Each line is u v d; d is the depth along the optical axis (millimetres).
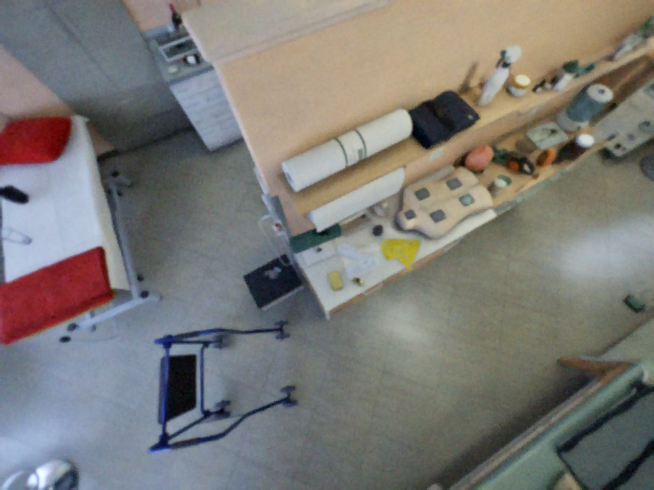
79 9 1890
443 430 1965
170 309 2314
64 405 2058
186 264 2461
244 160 2883
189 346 2201
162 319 2284
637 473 1351
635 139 2515
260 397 2059
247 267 2442
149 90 2528
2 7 1723
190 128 3059
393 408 2020
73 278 1775
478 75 1091
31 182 2102
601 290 2322
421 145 1027
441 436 1952
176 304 2329
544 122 1934
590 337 2184
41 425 2013
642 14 1359
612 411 1414
